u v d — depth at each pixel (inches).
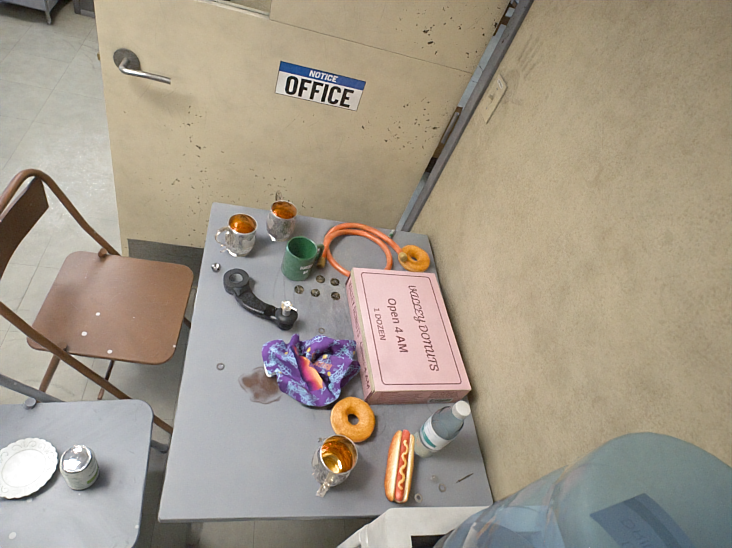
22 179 46.37
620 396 30.71
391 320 47.40
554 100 41.15
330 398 41.62
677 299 27.74
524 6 46.82
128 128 55.87
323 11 47.63
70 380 64.96
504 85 49.02
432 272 57.97
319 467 36.17
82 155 92.31
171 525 57.61
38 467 41.83
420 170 64.37
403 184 66.03
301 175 63.34
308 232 56.19
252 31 48.56
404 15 48.58
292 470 38.23
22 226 48.61
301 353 44.71
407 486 38.30
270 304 47.99
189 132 56.95
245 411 40.21
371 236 57.99
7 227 45.90
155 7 46.07
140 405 48.33
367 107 56.34
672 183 29.03
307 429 40.77
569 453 34.32
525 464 38.77
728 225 25.45
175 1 45.81
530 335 40.24
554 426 36.13
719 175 26.27
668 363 27.78
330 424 41.66
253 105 54.92
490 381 45.09
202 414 39.01
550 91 41.85
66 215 82.22
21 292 70.97
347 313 50.11
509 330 43.21
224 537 58.41
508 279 44.37
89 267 56.79
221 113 55.37
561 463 34.95
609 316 32.40
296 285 50.53
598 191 34.83
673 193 28.88
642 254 30.47
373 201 68.03
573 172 37.67
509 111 47.90
